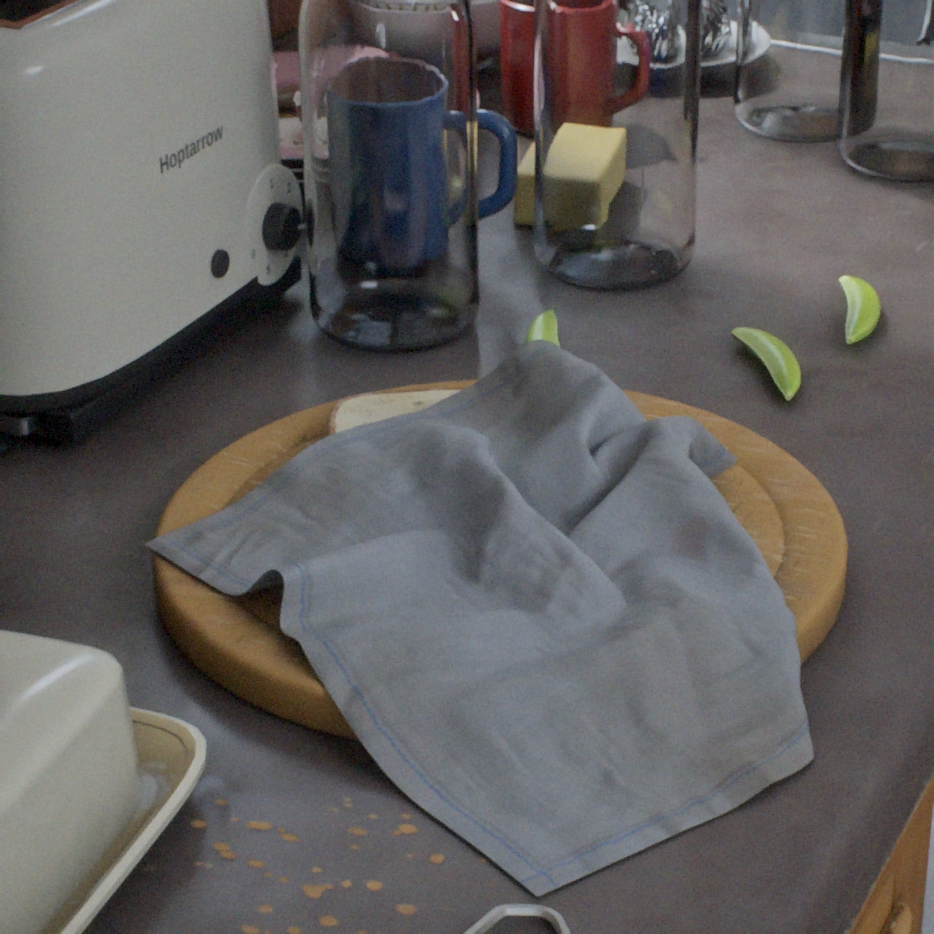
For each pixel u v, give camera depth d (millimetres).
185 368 1187
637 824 837
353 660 889
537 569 930
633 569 944
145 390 1145
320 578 920
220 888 810
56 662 816
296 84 1506
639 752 867
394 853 826
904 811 901
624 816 841
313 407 1099
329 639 901
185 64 1117
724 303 1250
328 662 891
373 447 1022
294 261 1257
